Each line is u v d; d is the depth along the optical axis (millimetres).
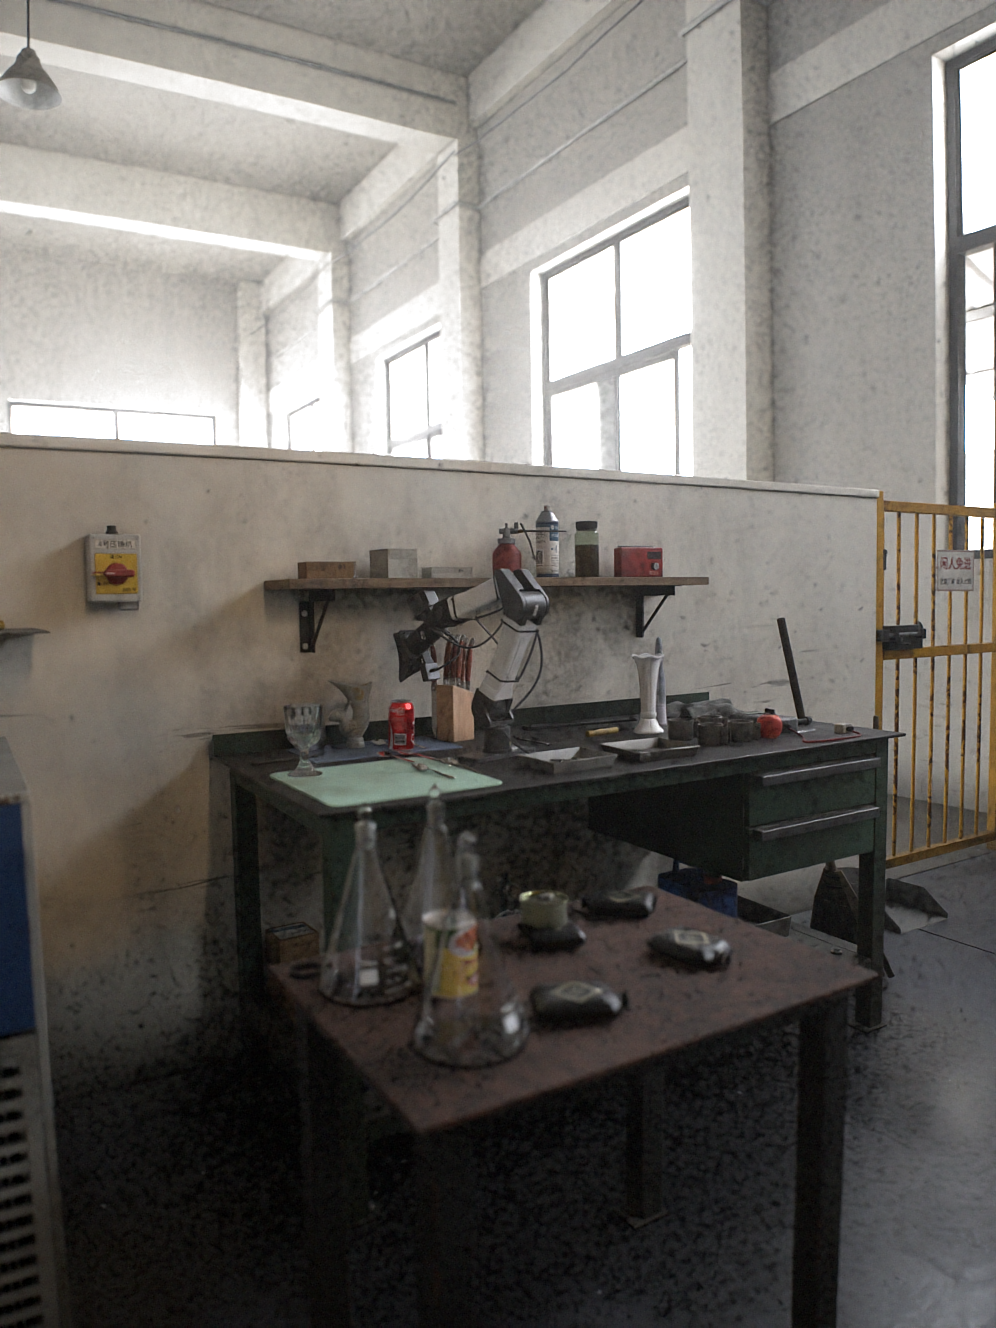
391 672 2530
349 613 2460
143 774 2216
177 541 2229
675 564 3016
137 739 2205
